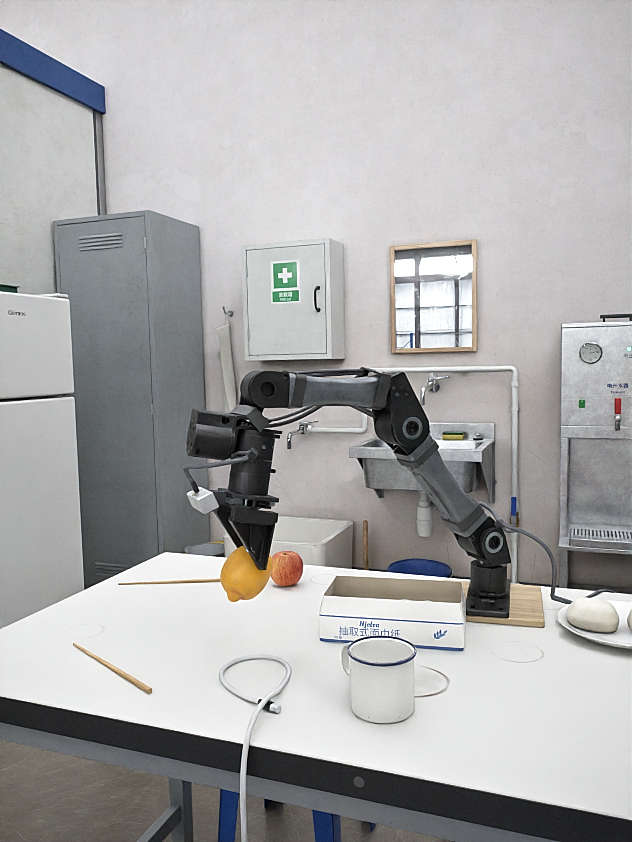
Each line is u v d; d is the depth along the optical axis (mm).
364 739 830
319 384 1087
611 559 3064
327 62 3319
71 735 922
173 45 3599
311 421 3414
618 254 2946
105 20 3729
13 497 2393
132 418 3341
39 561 2511
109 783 1996
